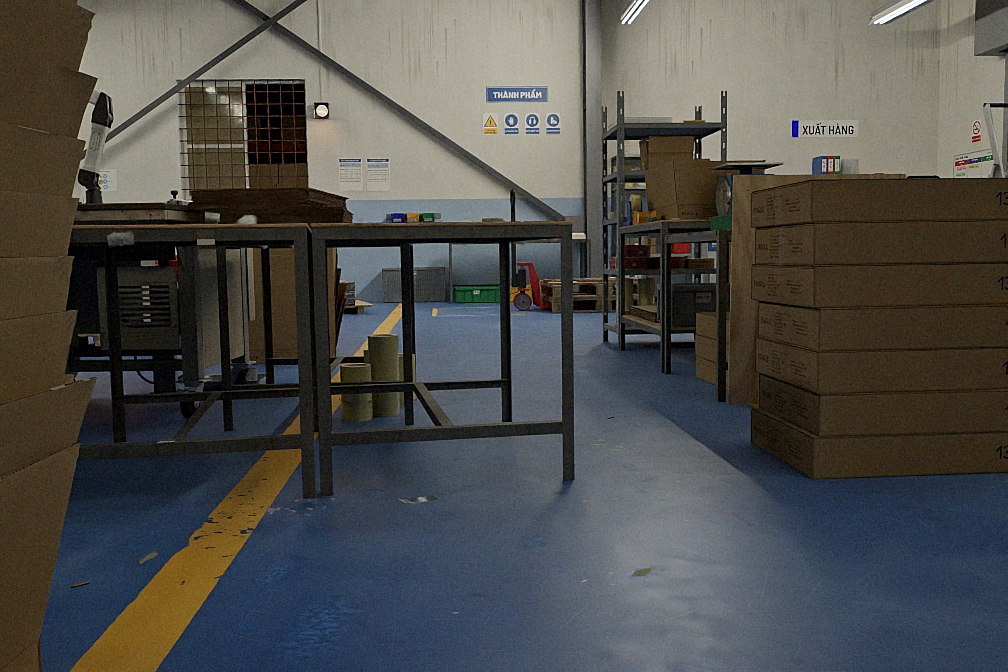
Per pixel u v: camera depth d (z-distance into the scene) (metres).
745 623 1.384
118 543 1.824
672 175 4.589
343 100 11.423
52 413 1.072
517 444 2.717
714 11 11.634
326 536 1.849
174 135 11.324
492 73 11.517
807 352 2.293
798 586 1.534
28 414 1.010
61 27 1.054
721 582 1.558
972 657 1.258
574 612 1.437
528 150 11.631
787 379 2.428
